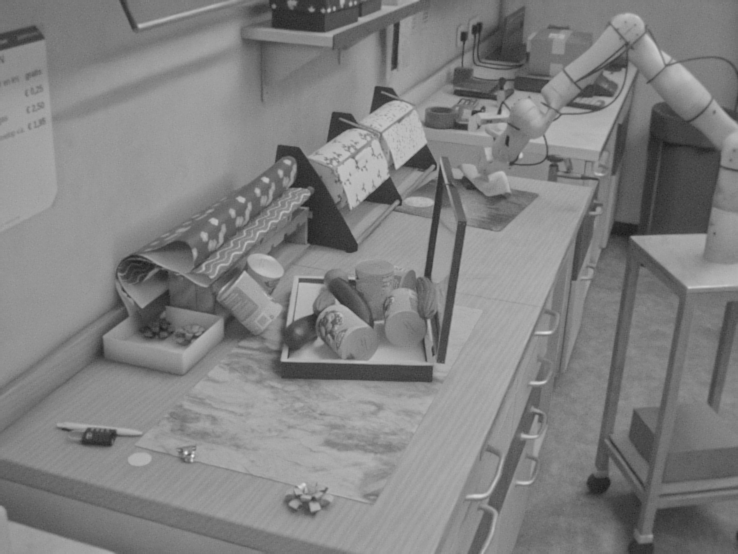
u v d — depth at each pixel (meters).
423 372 1.710
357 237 2.362
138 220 1.861
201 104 2.025
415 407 1.639
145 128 1.830
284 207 2.073
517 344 1.867
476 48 4.340
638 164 4.854
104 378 1.694
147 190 1.874
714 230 2.446
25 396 1.569
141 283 1.863
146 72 1.800
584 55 2.354
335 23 2.152
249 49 2.198
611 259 4.694
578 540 2.724
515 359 1.811
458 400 1.667
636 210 4.942
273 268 1.912
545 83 3.807
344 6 2.170
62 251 1.639
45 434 1.524
